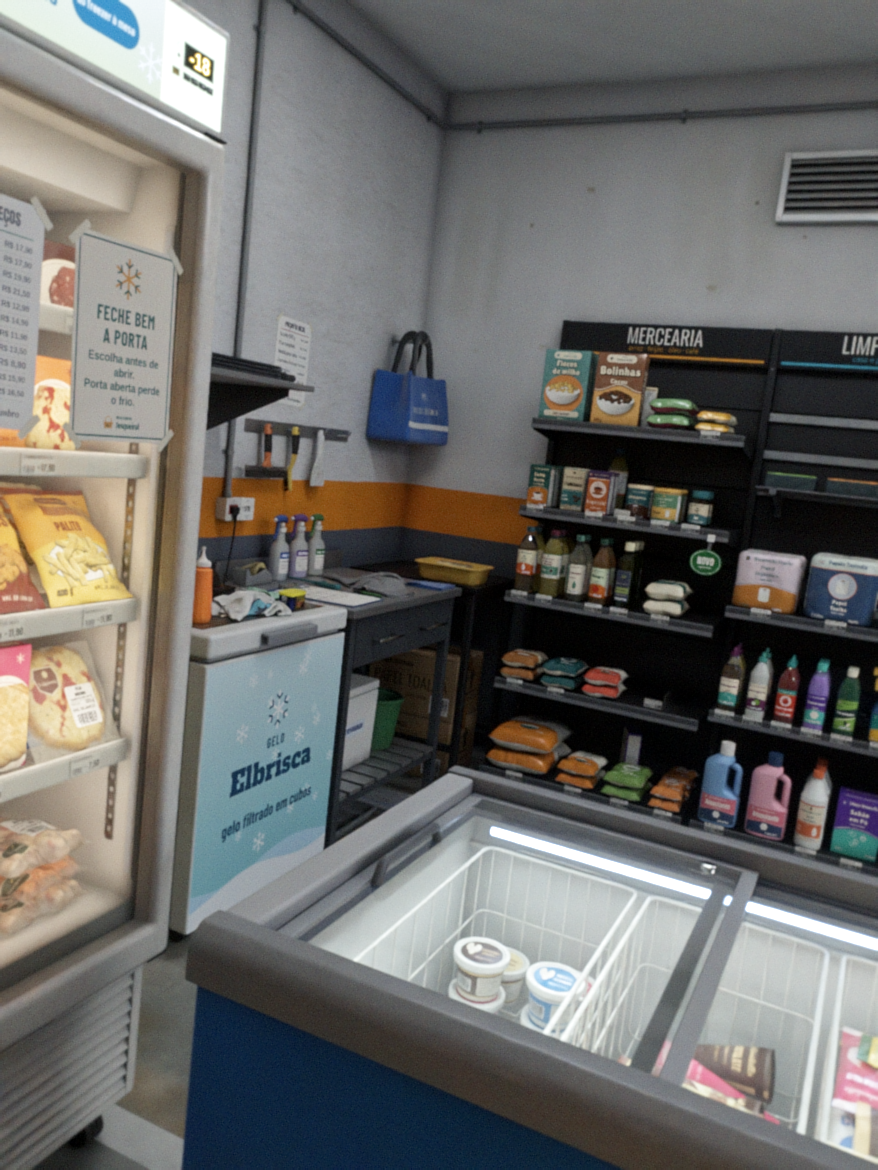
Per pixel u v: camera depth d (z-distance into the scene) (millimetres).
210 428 3011
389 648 3272
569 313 3992
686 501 3805
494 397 4168
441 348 4260
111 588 1642
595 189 3904
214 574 2858
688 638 3849
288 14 3112
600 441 3938
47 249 1516
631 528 3554
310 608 2859
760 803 3346
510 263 4087
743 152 3647
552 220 3992
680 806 3521
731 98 3651
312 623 2746
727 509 3738
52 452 1465
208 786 2443
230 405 2970
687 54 3507
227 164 2963
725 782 3415
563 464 4015
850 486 3289
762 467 3669
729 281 3705
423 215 4119
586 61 3659
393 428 3906
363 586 3359
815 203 3527
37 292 1307
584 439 3967
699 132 3711
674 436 3478
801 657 3663
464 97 4119
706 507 3525
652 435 3513
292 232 3311
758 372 3649
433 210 4192
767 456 3641
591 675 3642
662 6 3170
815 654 3640
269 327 3279
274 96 3113
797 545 3637
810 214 3523
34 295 1304
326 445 3720
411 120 3905
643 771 3639
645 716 3548
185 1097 1983
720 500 3747
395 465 4252
